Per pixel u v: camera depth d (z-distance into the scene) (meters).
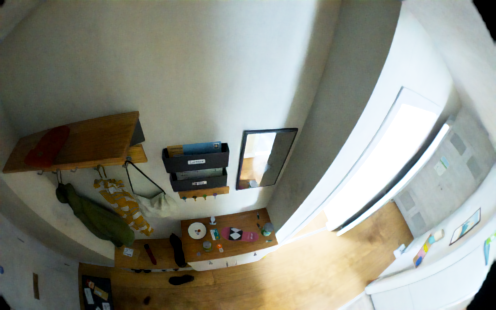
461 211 0.745
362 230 2.044
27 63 0.212
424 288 0.540
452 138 1.158
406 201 2.136
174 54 0.444
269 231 1.127
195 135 0.690
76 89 0.396
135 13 0.316
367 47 0.365
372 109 0.449
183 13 0.361
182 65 0.477
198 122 0.648
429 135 0.888
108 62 0.388
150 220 1.147
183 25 0.388
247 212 1.335
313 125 0.719
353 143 0.560
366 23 0.330
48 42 0.228
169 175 0.827
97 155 0.379
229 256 1.069
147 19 0.342
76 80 0.375
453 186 1.118
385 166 1.231
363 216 1.573
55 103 0.384
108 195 0.710
